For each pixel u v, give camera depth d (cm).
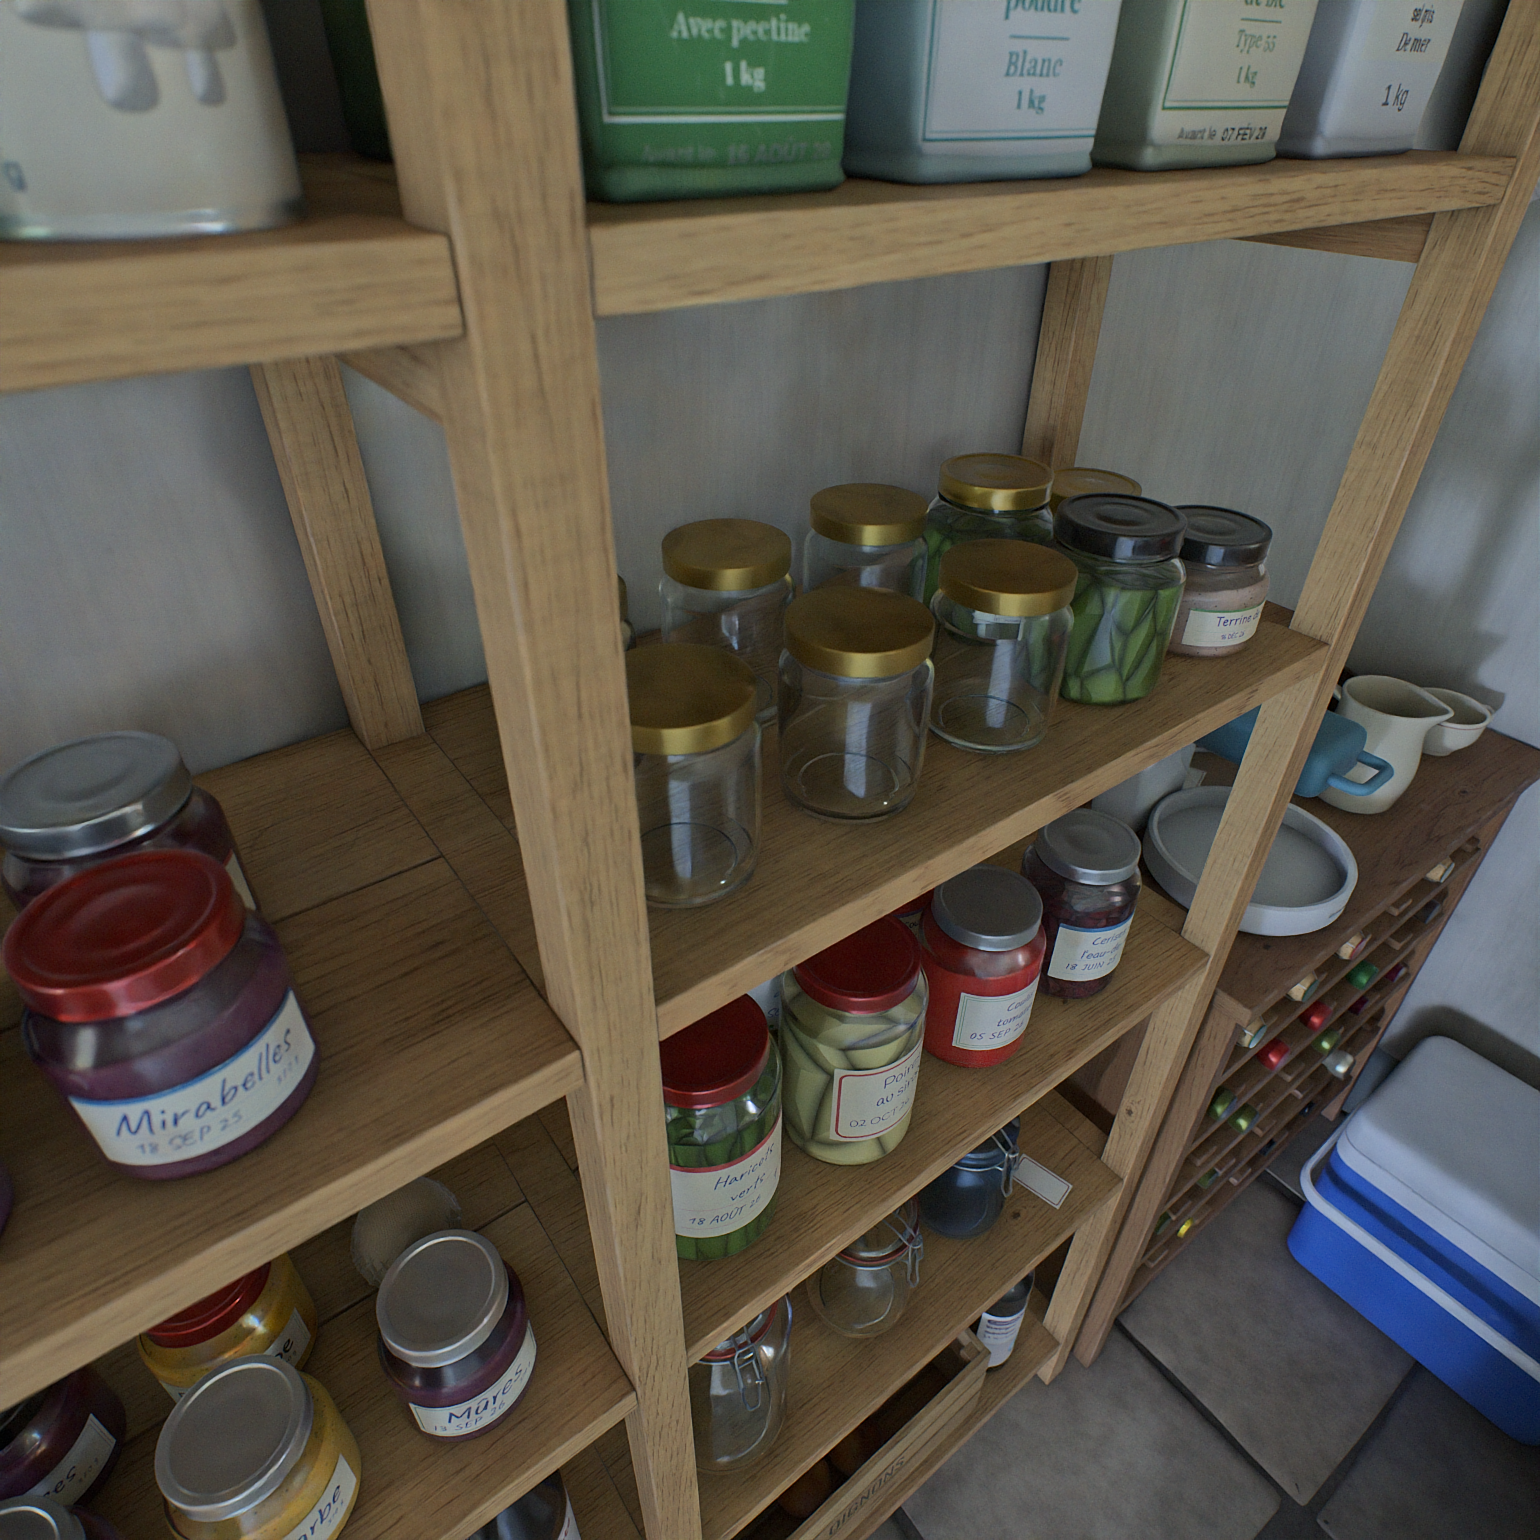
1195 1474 126.3
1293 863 104.8
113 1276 31.5
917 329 71.1
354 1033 39.5
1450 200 49.0
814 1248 63.9
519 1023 40.0
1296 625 69.4
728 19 26.3
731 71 27.0
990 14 31.1
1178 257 85.1
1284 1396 134.0
